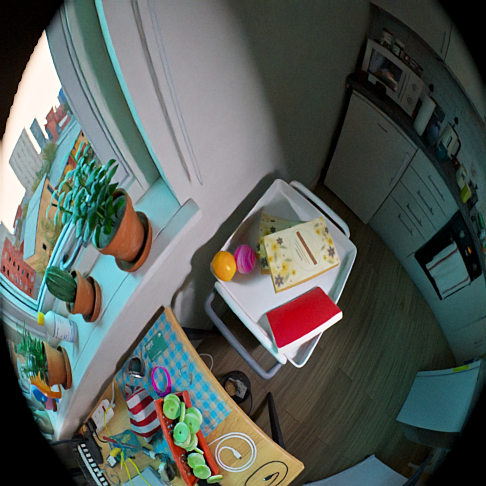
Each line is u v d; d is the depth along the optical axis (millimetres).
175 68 181
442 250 599
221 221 536
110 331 256
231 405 345
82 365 200
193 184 355
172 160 277
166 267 415
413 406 516
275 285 352
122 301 276
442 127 522
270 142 520
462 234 391
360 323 1035
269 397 821
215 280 746
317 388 897
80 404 210
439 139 528
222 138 351
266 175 623
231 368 990
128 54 112
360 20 448
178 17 129
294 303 431
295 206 568
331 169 1312
